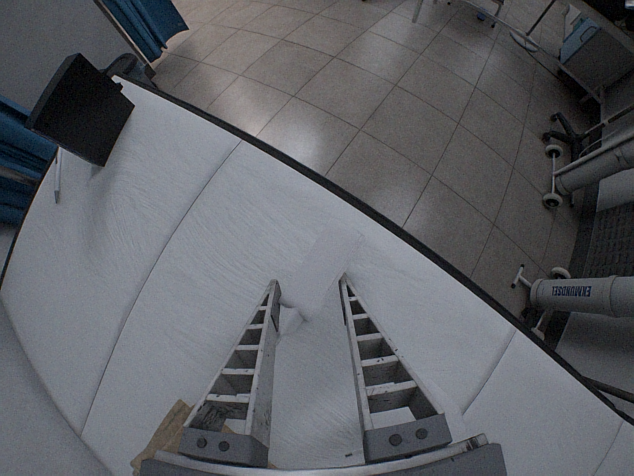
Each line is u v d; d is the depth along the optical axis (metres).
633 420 0.148
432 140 1.043
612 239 0.639
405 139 1.050
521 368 0.195
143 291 0.234
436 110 1.069
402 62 1.131
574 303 0.584
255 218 0.238
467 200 0.990
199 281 0.232
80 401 0.214
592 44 0.719
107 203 0.255
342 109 1.091
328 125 1.080
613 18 0.389
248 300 0.226
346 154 1.052
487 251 0.949
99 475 0.189
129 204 0.252
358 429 0.200
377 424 0.167
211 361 0.219
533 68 1.110
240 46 1.221
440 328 0.211
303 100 1.113
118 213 0.251
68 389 0.218
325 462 0.194
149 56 1.092
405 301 0.218
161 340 0.224
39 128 0.148
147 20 0.896
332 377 0.211
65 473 0.155
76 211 0.259
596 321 0.584
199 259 0.235
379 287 0.222
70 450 0.188
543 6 1.270
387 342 0.108
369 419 0.075
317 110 1.097
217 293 0.229
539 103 1.058
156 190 0.251
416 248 0.229
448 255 0.959
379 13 1.224
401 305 0.218
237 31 1.256
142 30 0.909
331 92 1.112
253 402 0.087
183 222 0.243
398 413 0.170
